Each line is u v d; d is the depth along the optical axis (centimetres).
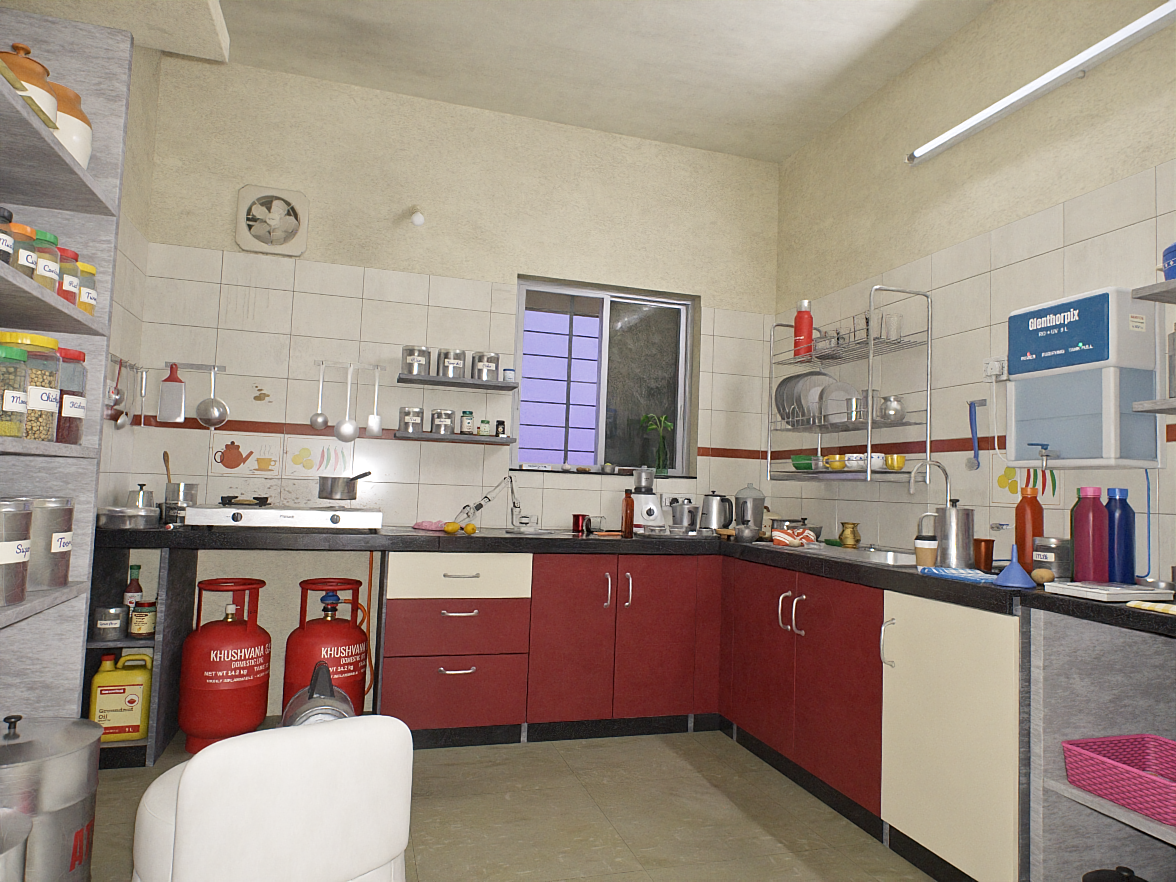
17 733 148.5
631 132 396.0
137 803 241.6
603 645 322.1
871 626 240.5
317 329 348.5
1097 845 187.7
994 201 277.1
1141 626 159.6
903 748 223.8
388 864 153.6
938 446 296.1
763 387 415.8
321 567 344.7
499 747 305.7
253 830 135.2
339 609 346.1
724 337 410.1
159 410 326.2
